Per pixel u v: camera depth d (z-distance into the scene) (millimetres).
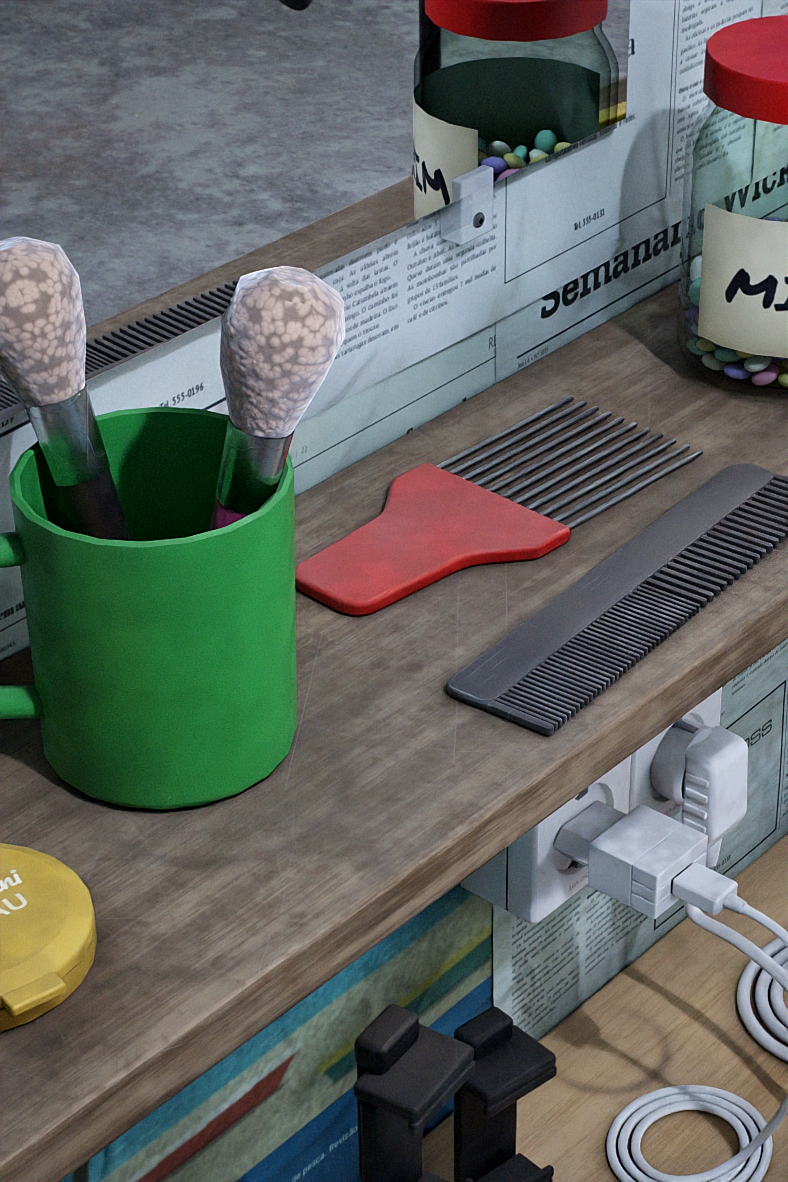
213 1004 680
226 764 745
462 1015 1127
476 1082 1030
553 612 832
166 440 768
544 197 959
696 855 1046
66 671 731
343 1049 1061
